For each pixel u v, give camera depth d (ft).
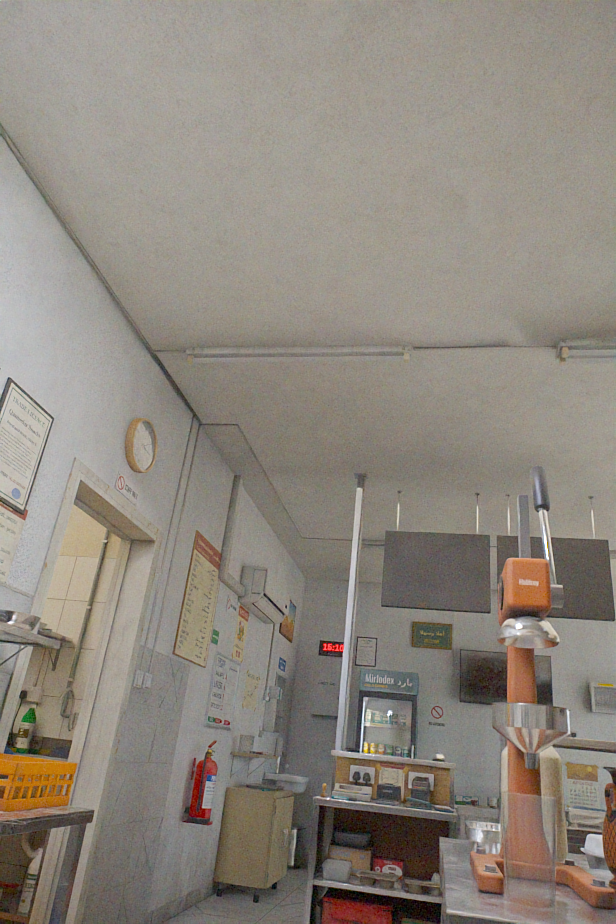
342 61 6.489
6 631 6.739
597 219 7.969
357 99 6.850
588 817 11.389
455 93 6.673
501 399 12.017
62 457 9.129
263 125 7.256
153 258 9.469
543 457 13.986
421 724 22.633
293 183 7.958
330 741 22.884
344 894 11.150
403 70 6.508
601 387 11.312
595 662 22.569
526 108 6.740
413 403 12.482
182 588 13.479
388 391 12.176
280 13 6.121
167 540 12.631
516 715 3.111
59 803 6.740
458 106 6.802
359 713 21.221
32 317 8.393
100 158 7.904
